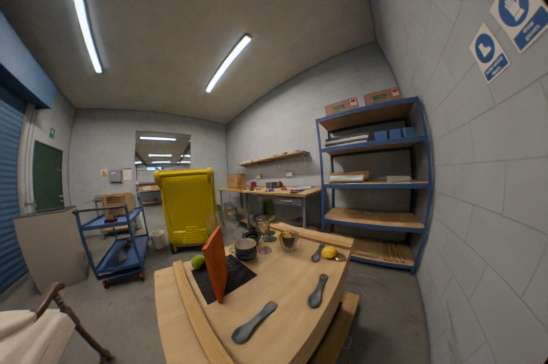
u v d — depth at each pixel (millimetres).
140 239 1349
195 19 691
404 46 394
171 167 10261
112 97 1266
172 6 422
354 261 1138
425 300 299
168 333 129
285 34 1089
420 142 744
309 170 2036
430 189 575
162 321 154
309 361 264
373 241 1227
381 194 1266
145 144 4373
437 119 398
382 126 1171
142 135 3451
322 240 562
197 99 2432
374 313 468
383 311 447
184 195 1530
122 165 1924
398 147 1052
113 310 325
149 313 481
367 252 1060
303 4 620
